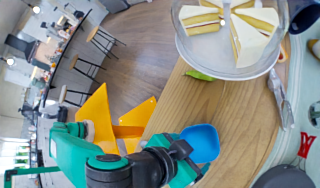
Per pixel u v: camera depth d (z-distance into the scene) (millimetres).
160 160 137
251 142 212
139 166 107
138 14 2113
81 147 107
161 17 1675
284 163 144
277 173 130
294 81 175
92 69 2053
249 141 216
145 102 1306
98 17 3320
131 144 1242
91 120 670
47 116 2067
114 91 1668
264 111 214
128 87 1533
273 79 190
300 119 148
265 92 222
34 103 2333
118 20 2564
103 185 71
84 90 2057
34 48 1711
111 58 2017
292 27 169
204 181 237
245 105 245
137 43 1741
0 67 1153
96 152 104
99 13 3262
